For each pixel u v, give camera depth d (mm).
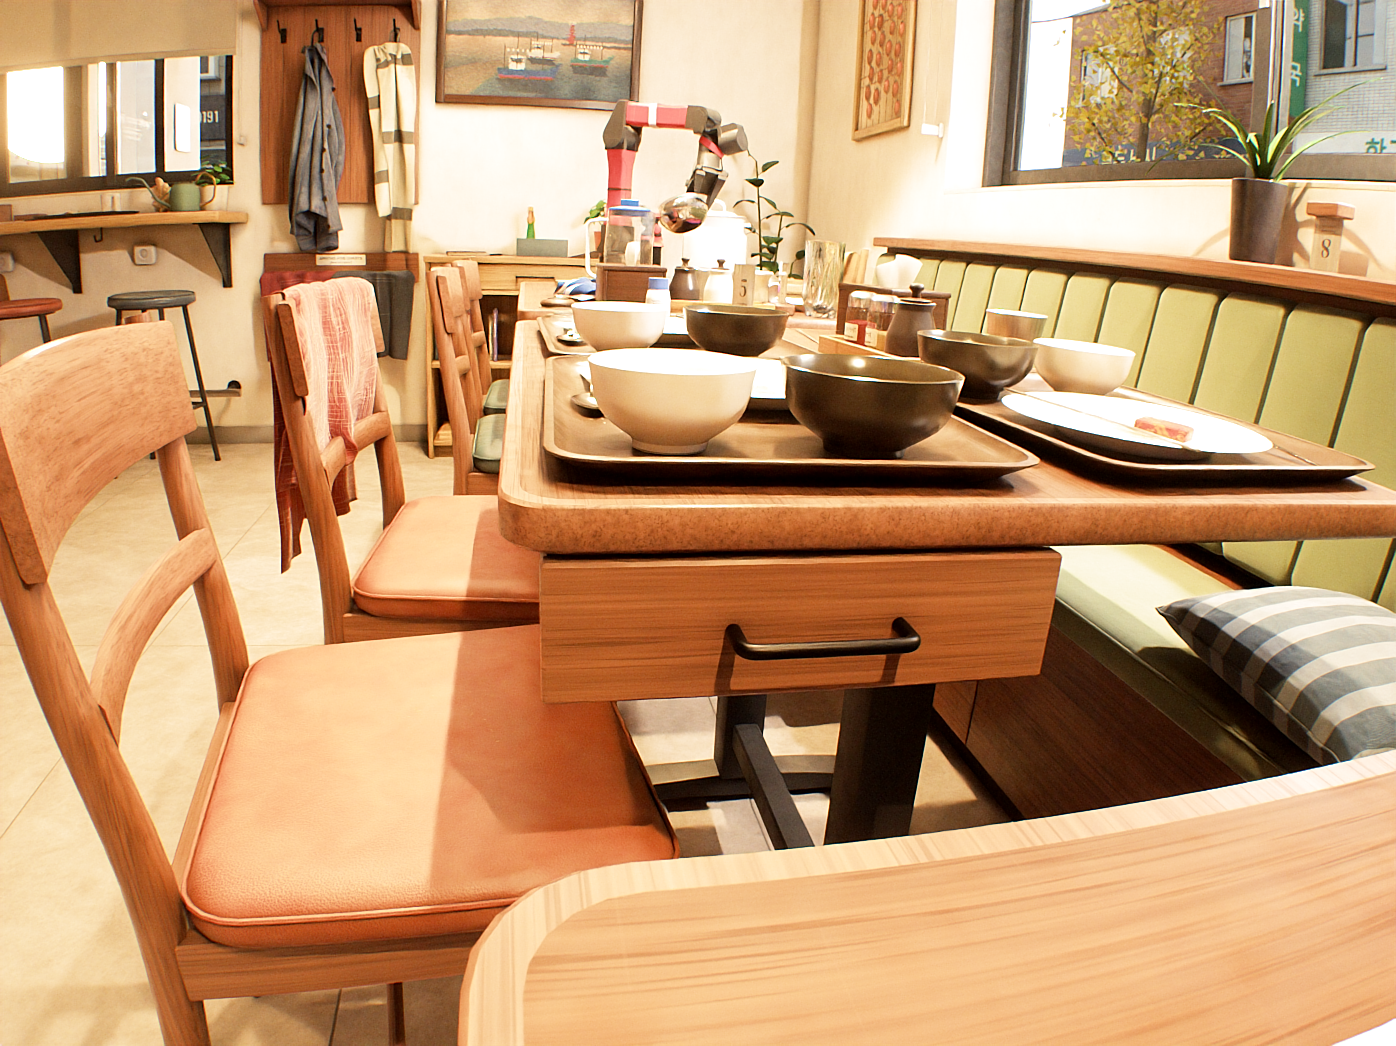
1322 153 1262
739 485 501
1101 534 513
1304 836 201
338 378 1121
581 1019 150
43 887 1056
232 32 2944
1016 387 932
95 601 1962
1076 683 1132
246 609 1988
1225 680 848
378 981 578
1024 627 521
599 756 714
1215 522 528
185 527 773
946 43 2330
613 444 567
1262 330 1170
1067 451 579
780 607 485
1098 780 1076
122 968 950
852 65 3053
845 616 495
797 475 505
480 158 3338
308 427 972
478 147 3323
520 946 167
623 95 3349
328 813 613
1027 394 738
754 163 3534
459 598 1034
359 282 1227
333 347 1109
